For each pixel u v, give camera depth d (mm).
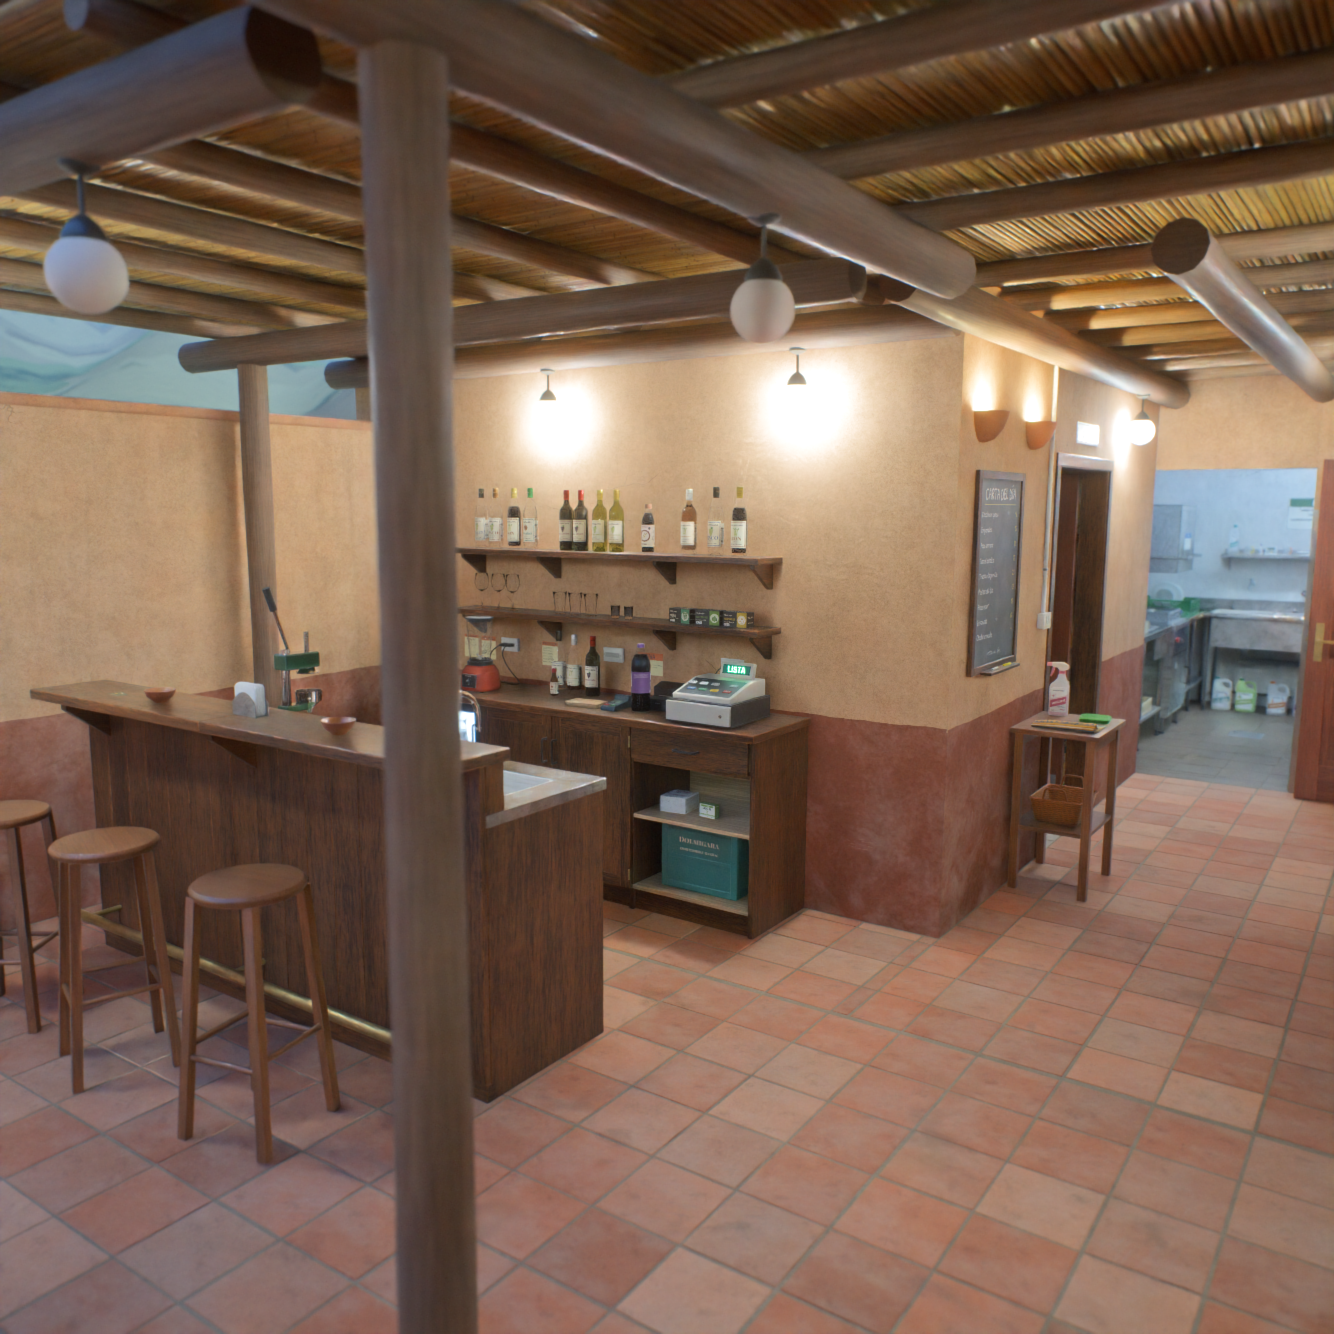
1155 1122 3385
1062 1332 2522
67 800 5024
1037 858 5841
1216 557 10616
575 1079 3623
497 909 3428
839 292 3614
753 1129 3339
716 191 2370
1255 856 5981
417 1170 1883
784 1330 2523
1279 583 10342
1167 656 9087
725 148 2282
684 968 4500
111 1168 3127
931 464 4587
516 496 5748
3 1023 3994
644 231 3758
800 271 3665
